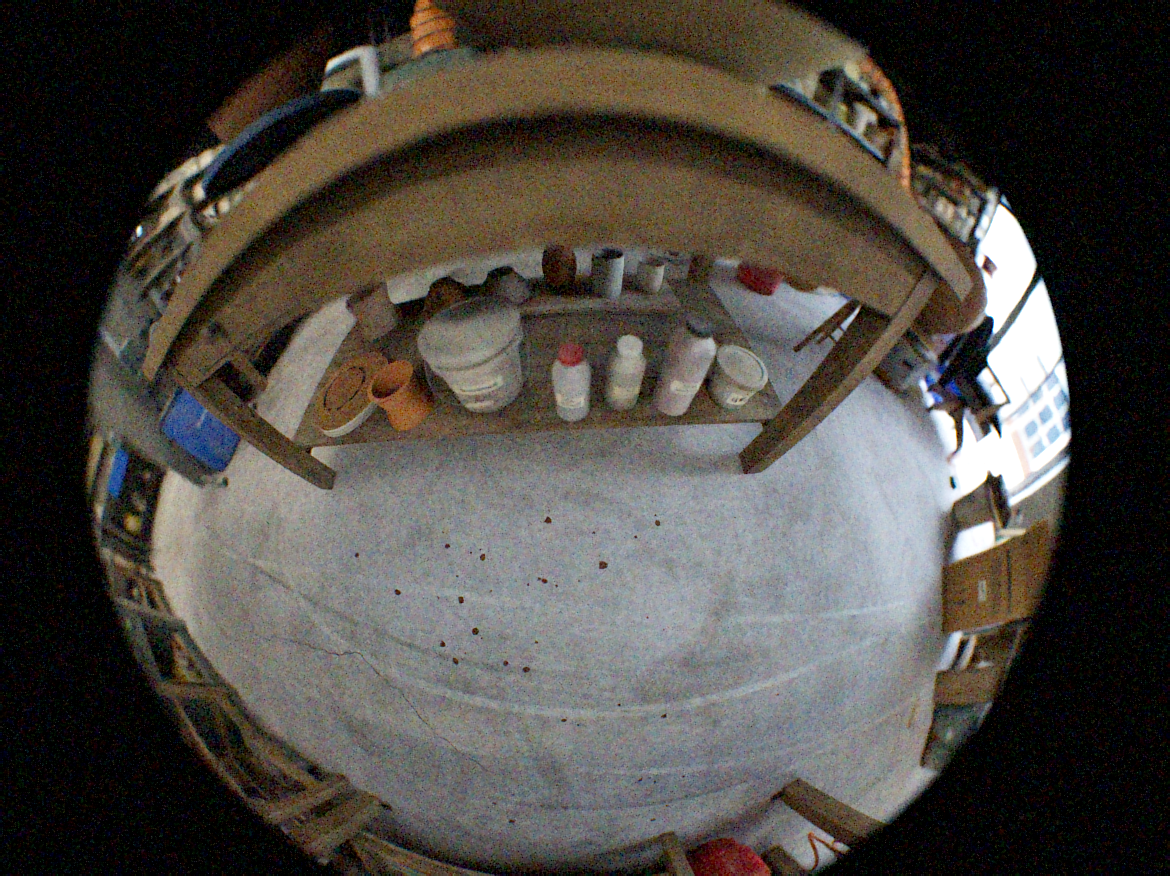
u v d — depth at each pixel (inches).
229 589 17.81
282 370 43.54
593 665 20.22
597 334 29.12
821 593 21.13
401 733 14.56
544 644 21.30
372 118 2.08
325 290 7.39
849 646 16.74
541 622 22.36
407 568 24.43
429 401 24.47
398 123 2.52
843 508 25.86
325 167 2.65
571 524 27.06
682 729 15.96
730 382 20.74
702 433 31.90
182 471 19.62
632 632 21.70
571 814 10.42
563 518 27.37
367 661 18.57
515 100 2.76
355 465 30.42
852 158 2.12
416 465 30.40
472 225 6.90
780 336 42.37
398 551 25.28
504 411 24.23
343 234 5.71
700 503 27.69
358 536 25.78
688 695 17.93
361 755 11.21
